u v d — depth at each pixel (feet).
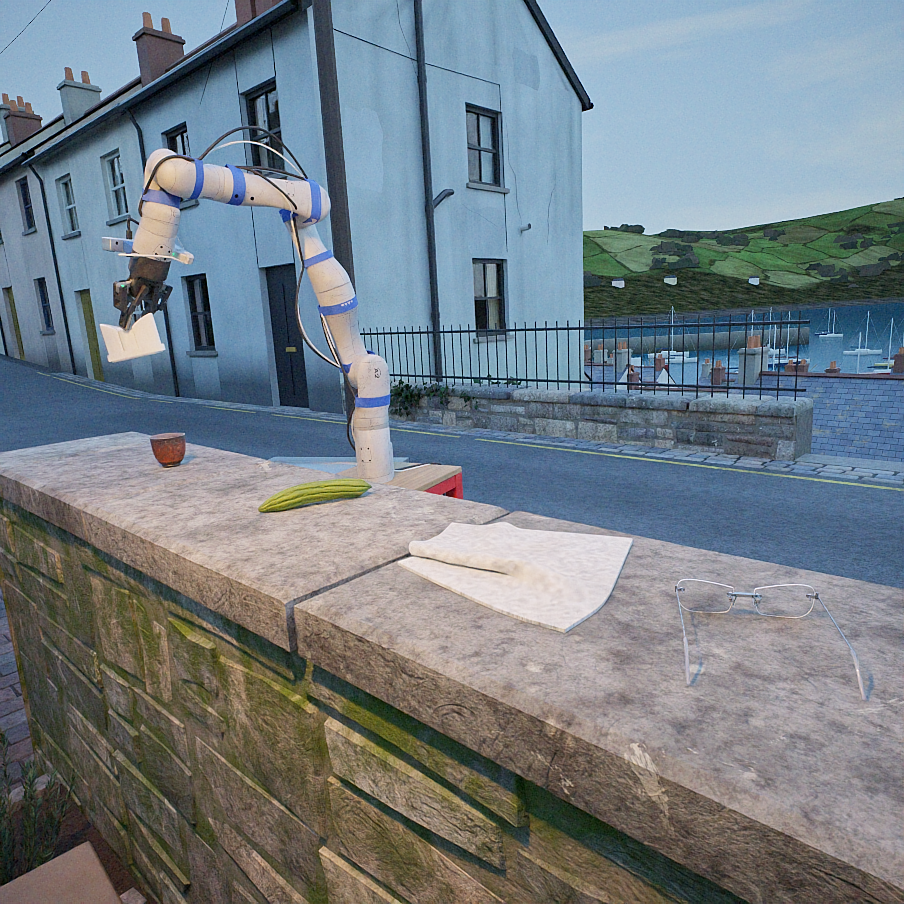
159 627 3.640
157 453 4.826
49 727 5.866
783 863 1.335
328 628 2.342
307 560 2.858
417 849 2.322
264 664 2.880
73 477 4.729
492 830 2.020
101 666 4.456
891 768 1.443
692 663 1.890
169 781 3.936
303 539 3.125
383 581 2.589
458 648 2.046
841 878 1.261
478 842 2.064
